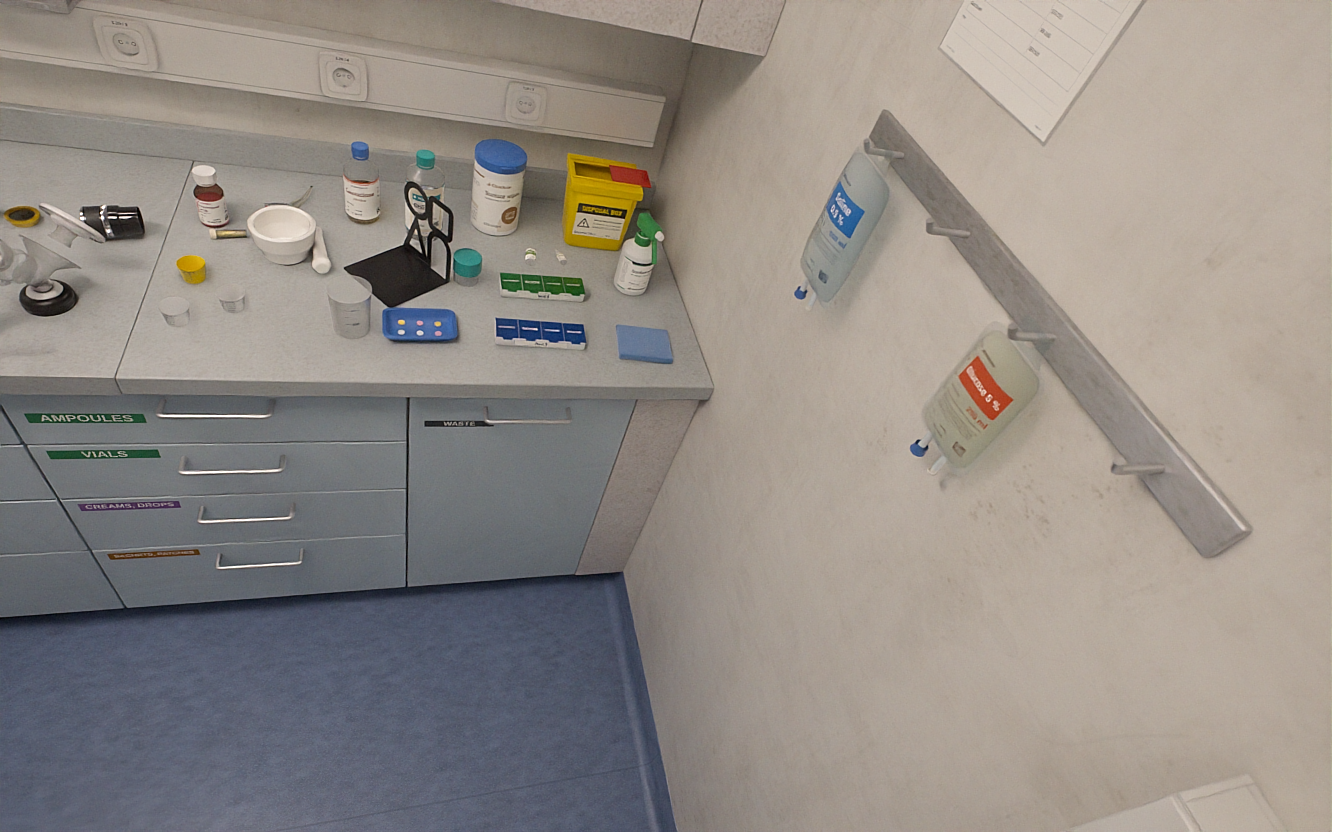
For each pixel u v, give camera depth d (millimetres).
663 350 1394
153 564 1467
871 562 916
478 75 1396
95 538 1364
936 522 804
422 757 1617
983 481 739
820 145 1037
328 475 1373
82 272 1166
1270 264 495
